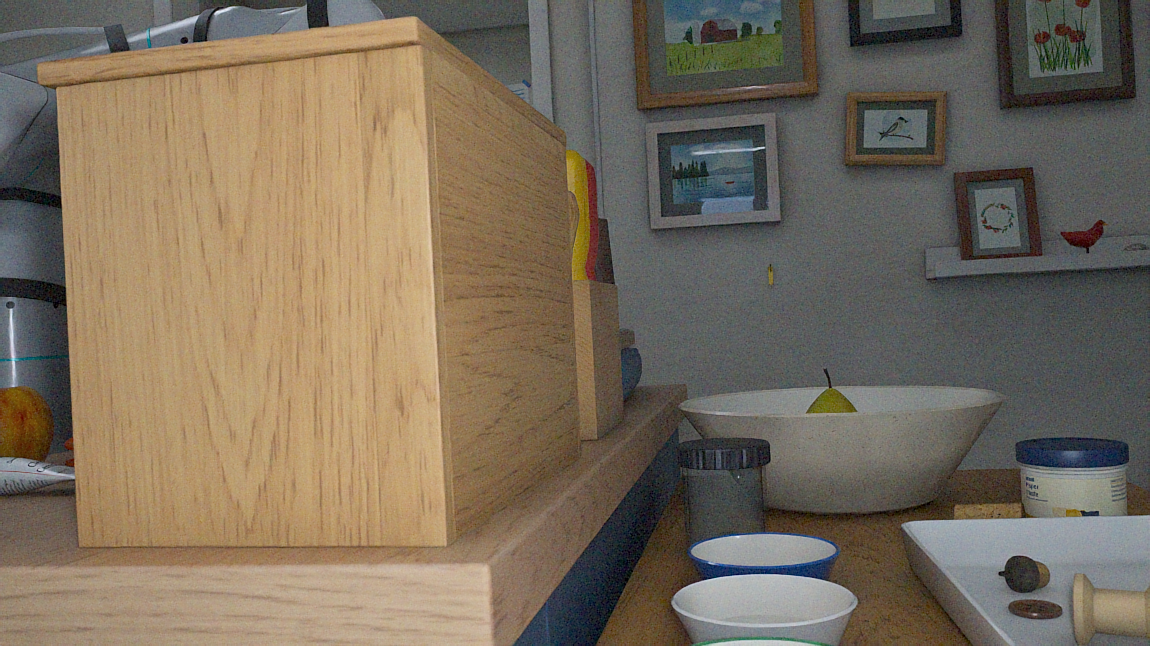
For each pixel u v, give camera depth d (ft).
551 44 7.981
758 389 7.575
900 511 2.607
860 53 7.428
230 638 1.192
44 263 3.577
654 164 7.620
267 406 1.287
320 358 1.271
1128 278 7.107
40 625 1.238
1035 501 2.275
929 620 1.691
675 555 2.247
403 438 1.248
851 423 2.396
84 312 1.344
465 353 1.343
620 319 7.760
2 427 2.054
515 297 1.594
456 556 1.184
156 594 1.209
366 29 1.240
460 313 1.331
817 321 7.494
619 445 2.188
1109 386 7.133
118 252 1.332
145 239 1.323
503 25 16.753
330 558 1.207
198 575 1.199
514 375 1.566
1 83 3.285
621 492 2.159
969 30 7.290
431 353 1.239
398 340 1.248
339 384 1.266
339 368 1.266
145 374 1.325
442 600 1.145
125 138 1.329
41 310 3.559
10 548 1.369
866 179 7.425
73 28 3.402
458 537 1.280
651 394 3.610
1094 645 1.491
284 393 1.282
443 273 1.275
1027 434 7.234
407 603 1.152
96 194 1.339
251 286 1.291
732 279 7.605
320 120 1.269
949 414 2.422
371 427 1.257
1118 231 7.118
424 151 1.239
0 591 1.247
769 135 7.465
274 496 1.286
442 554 1.199
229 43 1.281
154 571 1.211
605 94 7.772
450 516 1.255
